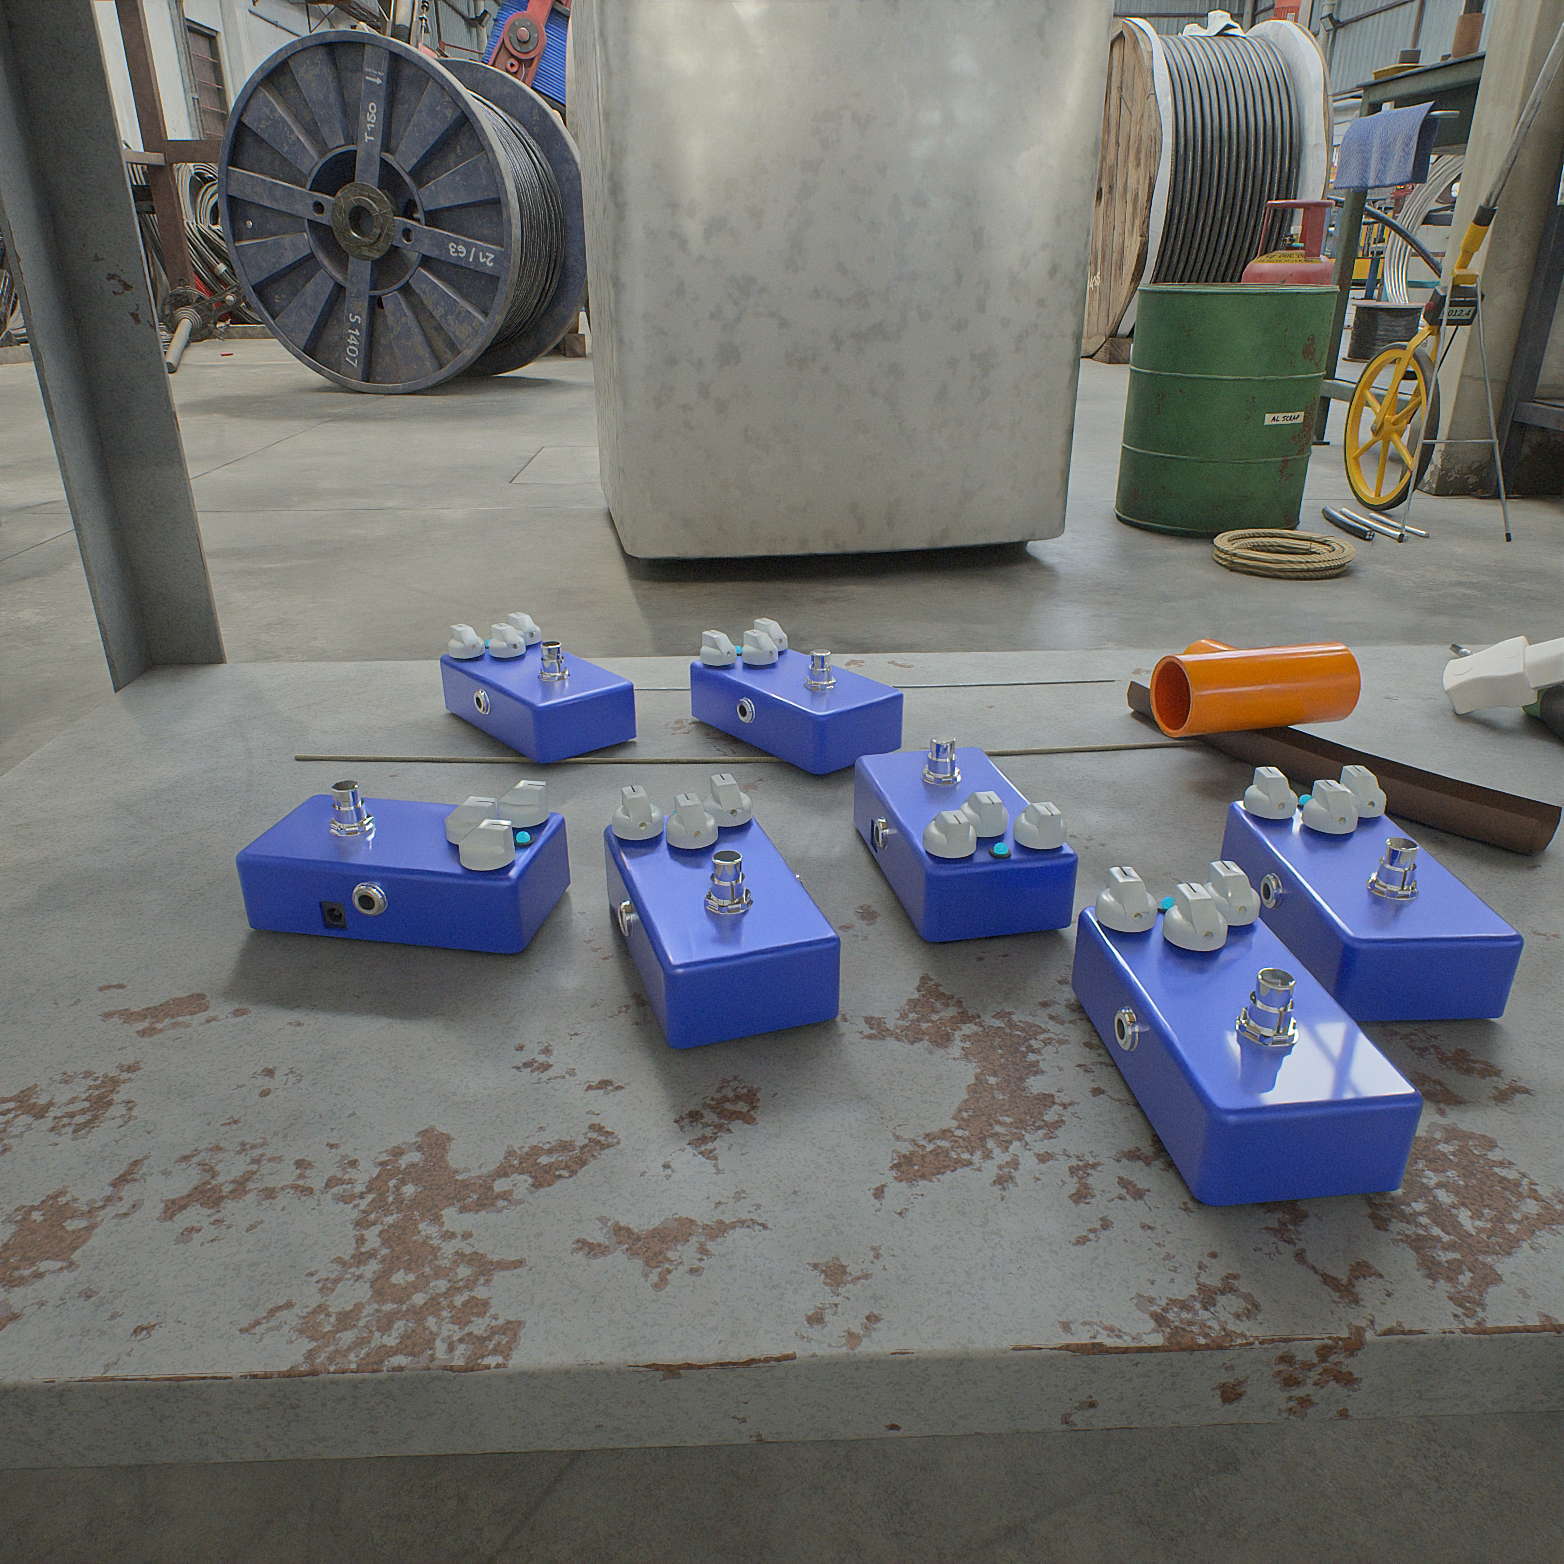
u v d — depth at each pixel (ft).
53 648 5.204
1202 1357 0.948
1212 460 6.912
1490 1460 1.697
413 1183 1.108
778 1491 1.660
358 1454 0.955
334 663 2.506
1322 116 15.973
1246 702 1.888
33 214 2.103
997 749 2.065
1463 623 5.489
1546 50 7.216
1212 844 1.734
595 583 6.185
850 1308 0.976
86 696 4.640
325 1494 1.657
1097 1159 1.135
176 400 13.895
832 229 5.584
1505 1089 1.227
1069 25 5.502
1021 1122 1.183
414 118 12.999
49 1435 0.933
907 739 2.108
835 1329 0.957
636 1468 1.692
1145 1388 0.960
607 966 1.443
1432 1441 1.725
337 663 2.505
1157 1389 0.961
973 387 6.042
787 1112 1.198
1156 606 5.760
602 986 1.404
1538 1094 1.219
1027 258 5.868
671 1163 1.132
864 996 1.384
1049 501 6.449
